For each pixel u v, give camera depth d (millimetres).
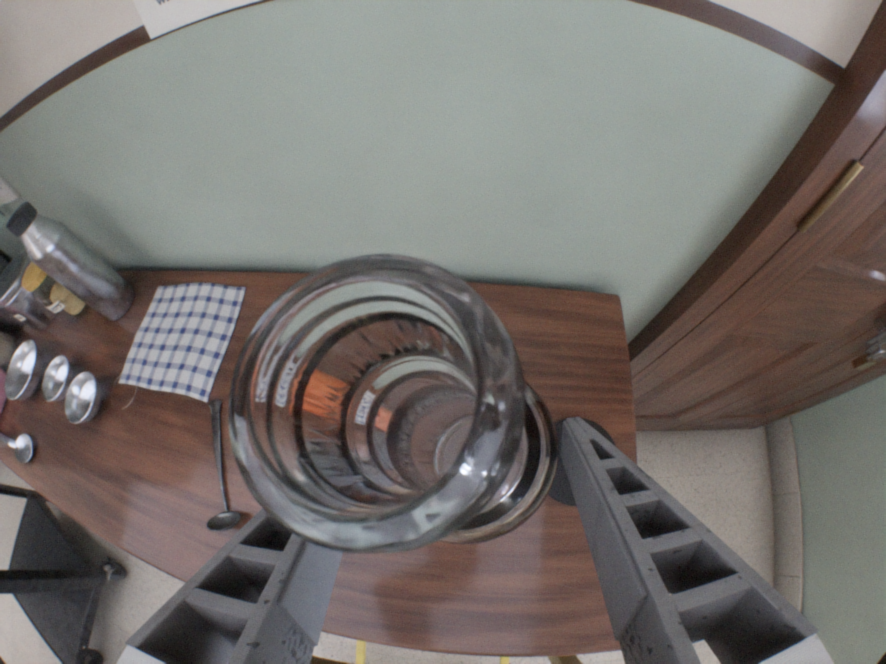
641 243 379
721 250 348
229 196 373
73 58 176
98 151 289
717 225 327
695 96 209
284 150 313
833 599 521
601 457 84
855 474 616
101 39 170
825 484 733
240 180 349
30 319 427
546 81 231
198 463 360
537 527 325
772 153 227
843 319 370
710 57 176
